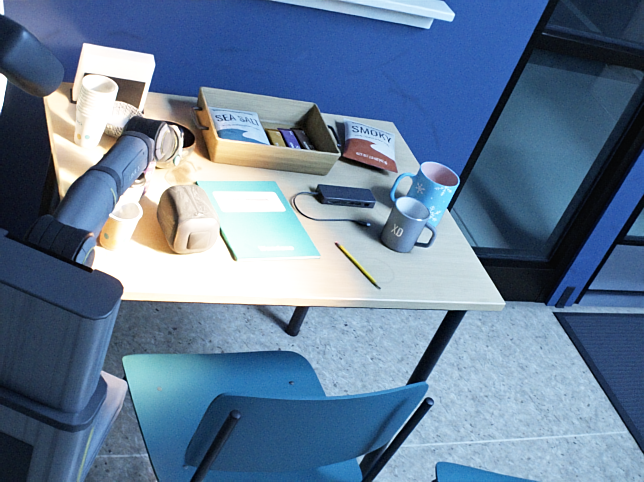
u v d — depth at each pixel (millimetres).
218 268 1867
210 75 2425
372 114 2670
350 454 1810
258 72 2463
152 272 1793
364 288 1974
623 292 3762
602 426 3076
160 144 1494
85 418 1215
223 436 1559
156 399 1930
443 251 2179
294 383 2101
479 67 2673
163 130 1497
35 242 1229
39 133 2378
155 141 1486
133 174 1416
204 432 1611
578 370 3271
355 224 2145
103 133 2092
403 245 2103
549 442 2930
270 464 1723
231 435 1626
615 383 3269
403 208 2135
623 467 2950
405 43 2543
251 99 2307
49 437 1220
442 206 2202
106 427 1596
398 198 2102
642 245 3590
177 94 2432
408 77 2622
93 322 1119
